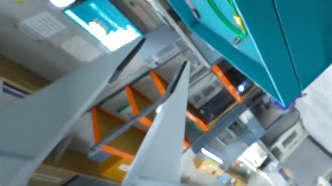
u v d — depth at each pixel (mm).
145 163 83
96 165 2095
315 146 4000
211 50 1797
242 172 4411
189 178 3282
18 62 1476
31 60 1515
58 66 1631
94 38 1700
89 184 2023
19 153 60
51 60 1588
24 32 1429
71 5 1522
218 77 2257
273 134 3684
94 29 1544
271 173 4390
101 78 89
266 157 4264
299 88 268
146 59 1478
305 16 208
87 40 1676
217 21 353
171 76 2310
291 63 230
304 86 275
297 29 209
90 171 1974
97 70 89
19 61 1477
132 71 2013
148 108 1702
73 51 1649
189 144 2197
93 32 1548
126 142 1943
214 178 3809
